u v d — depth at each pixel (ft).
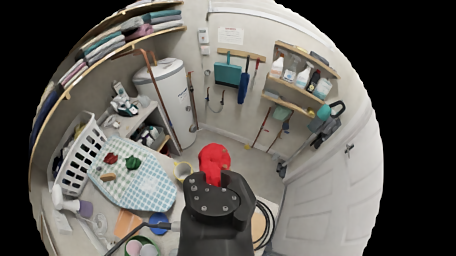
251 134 4.886
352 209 1.057
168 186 1.498
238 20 1.445
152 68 2.578
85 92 1.765
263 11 0.903
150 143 3.527
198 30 1.953
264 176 4.813
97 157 1.793
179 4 1.147
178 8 1.328
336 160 1.955
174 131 4.101
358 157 1.159
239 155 5.286
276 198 4.393
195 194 0.360
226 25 1.687
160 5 0.962
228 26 1.699
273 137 4.379
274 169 4.910
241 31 1.718
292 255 2.103
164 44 2.668
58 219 0.815
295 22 0.723
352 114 1.199
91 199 1.753
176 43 2.570
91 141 1.828
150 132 3.417
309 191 2.844
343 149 1.723
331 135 2.114
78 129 1.618
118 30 0.819
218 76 3.047
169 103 3.213
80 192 1.767
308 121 2.929
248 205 0.290
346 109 1.417
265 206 1.573
